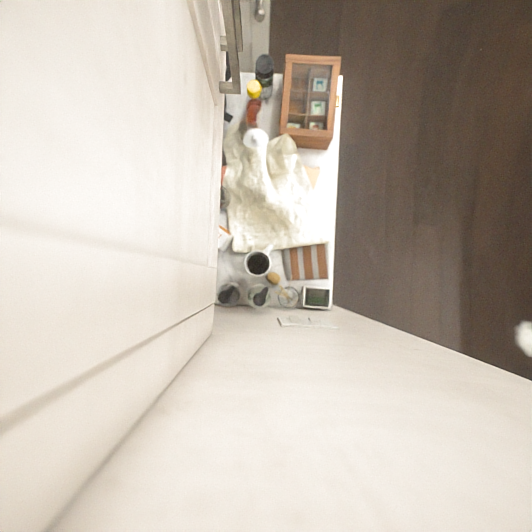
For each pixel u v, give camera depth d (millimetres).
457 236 1871
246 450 166
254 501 132
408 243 1868
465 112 1897
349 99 1900
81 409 128
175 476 145
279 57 1908
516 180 1883
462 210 1876
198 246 355
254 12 917
